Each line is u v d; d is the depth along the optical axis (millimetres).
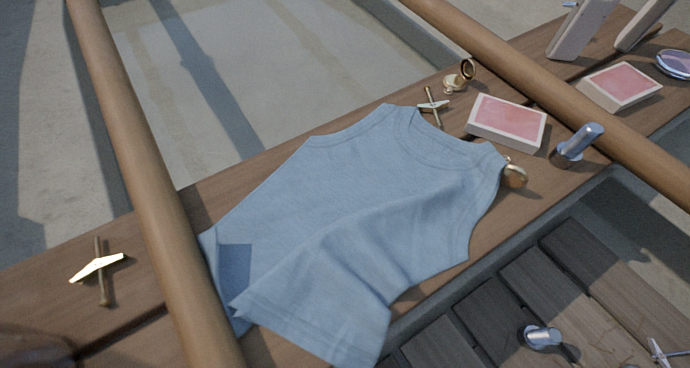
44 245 436
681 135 554
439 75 474
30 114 571
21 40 692
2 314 288
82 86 624
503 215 346
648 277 500
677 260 484
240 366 241
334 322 283
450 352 420
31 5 769
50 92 602
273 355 271
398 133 407
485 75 475
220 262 312
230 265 311
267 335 280
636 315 447
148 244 290
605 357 418
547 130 415
